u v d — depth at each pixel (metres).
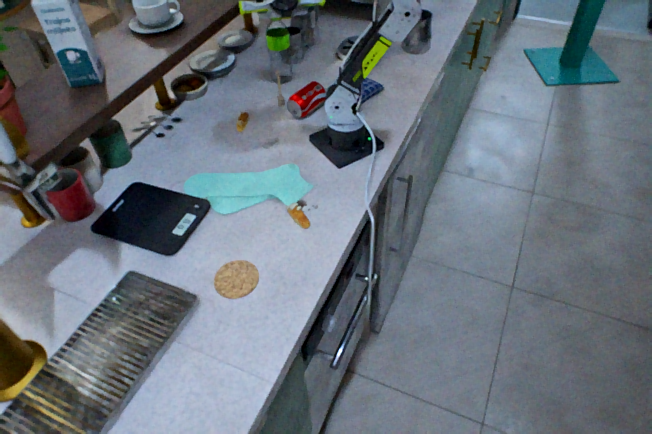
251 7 1.043
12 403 0.781
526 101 2.903
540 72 3.092
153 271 0.988
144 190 1.131
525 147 2.609
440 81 1.546
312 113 1.349
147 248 1.008
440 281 2.030
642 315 1.885
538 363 1.766
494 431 1.608
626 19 3.572
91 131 1.028
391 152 1.220
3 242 1.059
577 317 1.890
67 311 0.929
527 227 2.217
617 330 1.845
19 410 0.795
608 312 1.900
